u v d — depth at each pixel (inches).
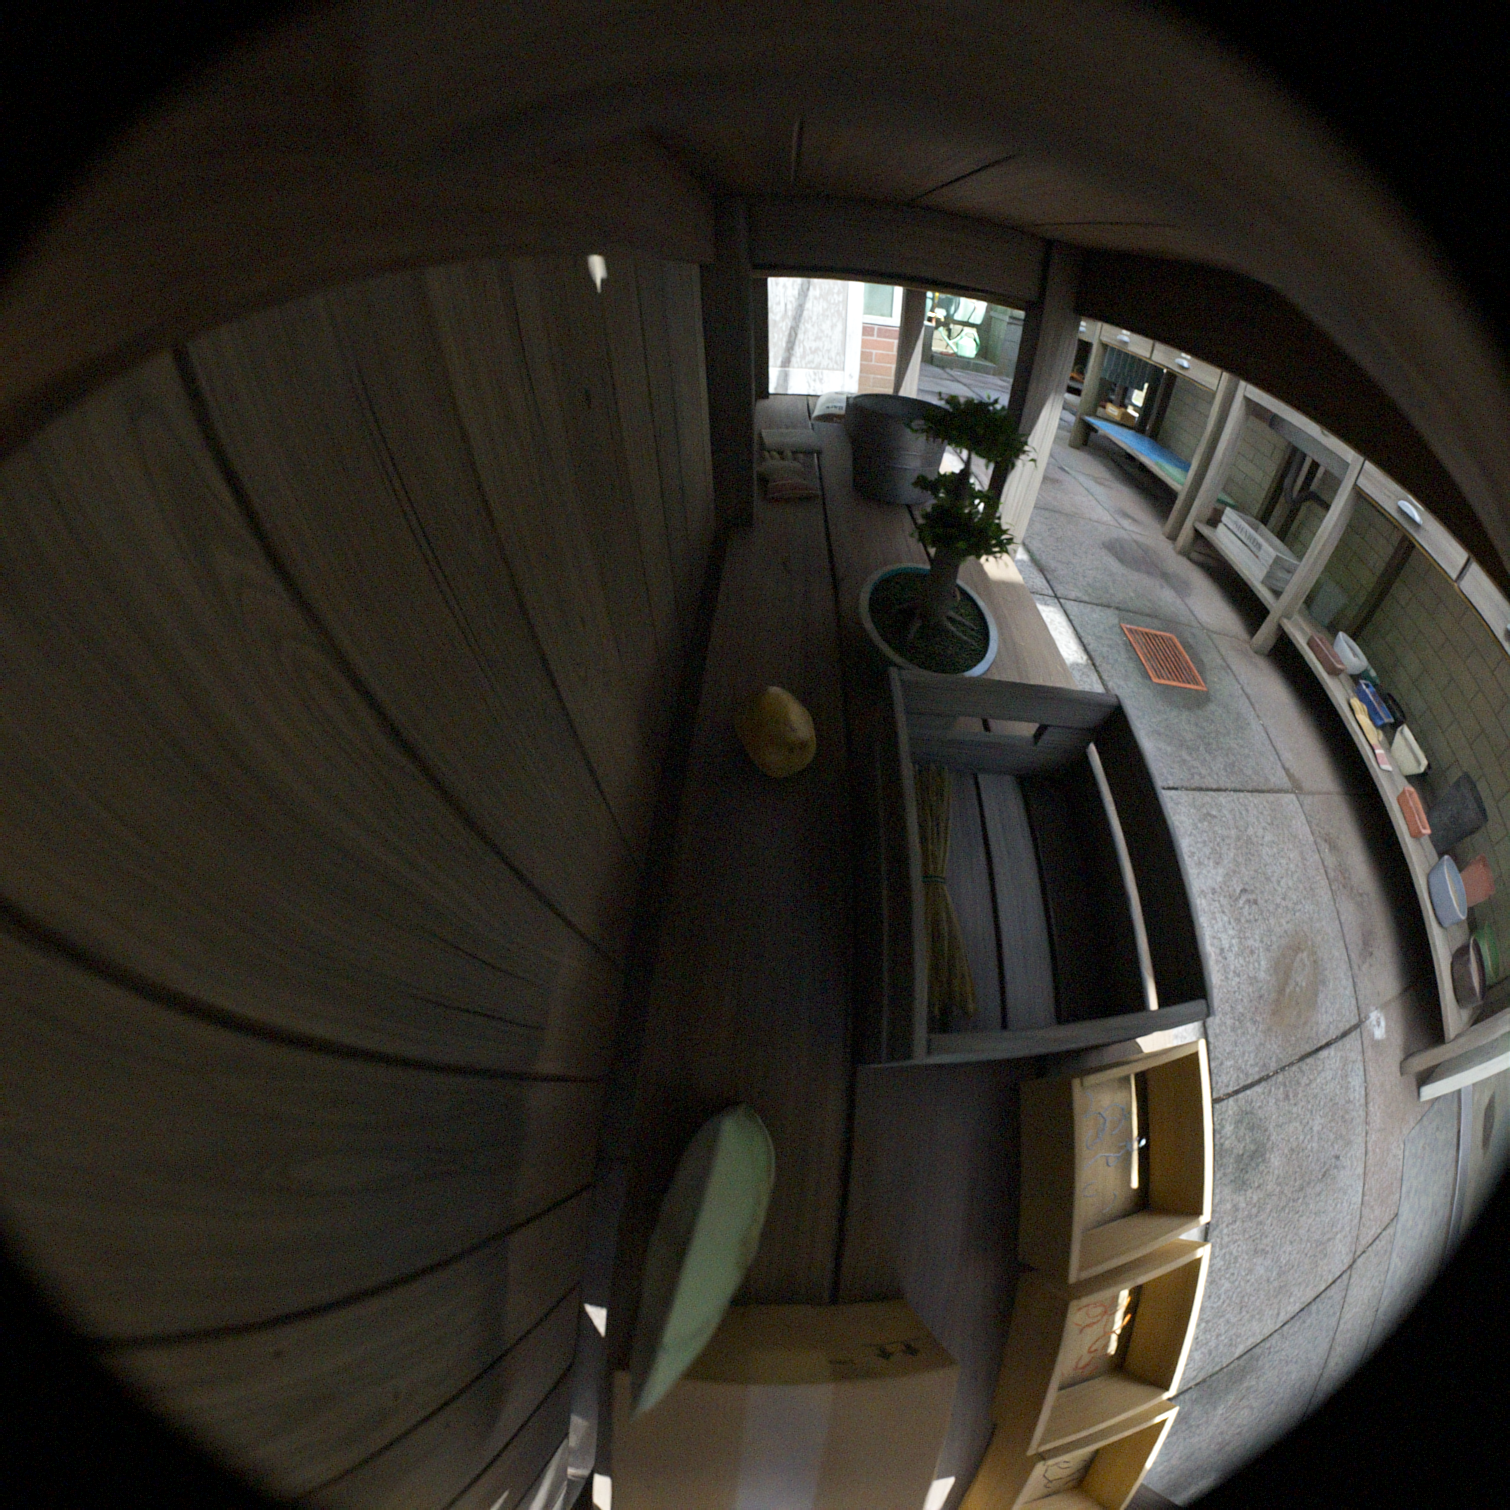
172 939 3.21
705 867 18.17
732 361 23.38
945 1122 12.15
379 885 7.48
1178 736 32.56
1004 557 30.59
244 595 4.33
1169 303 9.47
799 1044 14.23
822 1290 9.02
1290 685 36.31
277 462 4.28
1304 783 28.19
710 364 23.62
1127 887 13.81
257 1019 4.48
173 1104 2.45
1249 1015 18.34
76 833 2.04
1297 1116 12.33
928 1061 10.68
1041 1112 10.75
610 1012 21.57
